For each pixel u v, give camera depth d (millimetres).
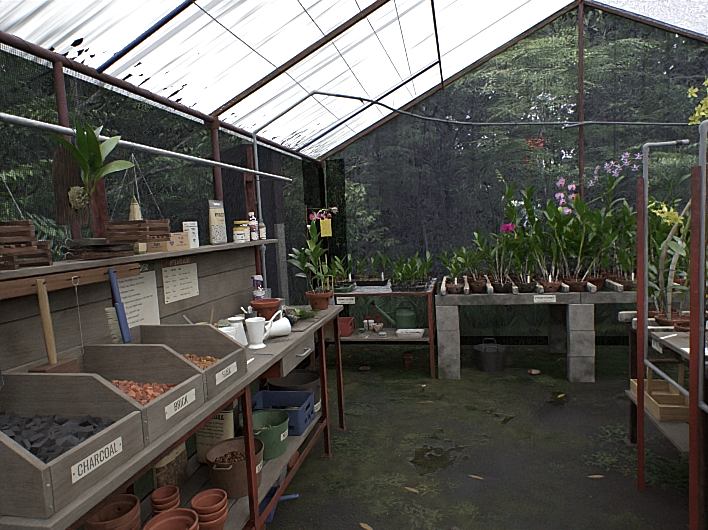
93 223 1887
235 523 1858
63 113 1864
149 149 1735
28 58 1869
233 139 3356
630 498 2332
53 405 1283
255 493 1877
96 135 1406
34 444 1070
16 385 1302
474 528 2164
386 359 4834
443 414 3429
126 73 2247
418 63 4040
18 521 948
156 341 1883
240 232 2790
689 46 4537
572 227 4277
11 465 952
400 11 3020
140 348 1555
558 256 4426
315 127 4303
